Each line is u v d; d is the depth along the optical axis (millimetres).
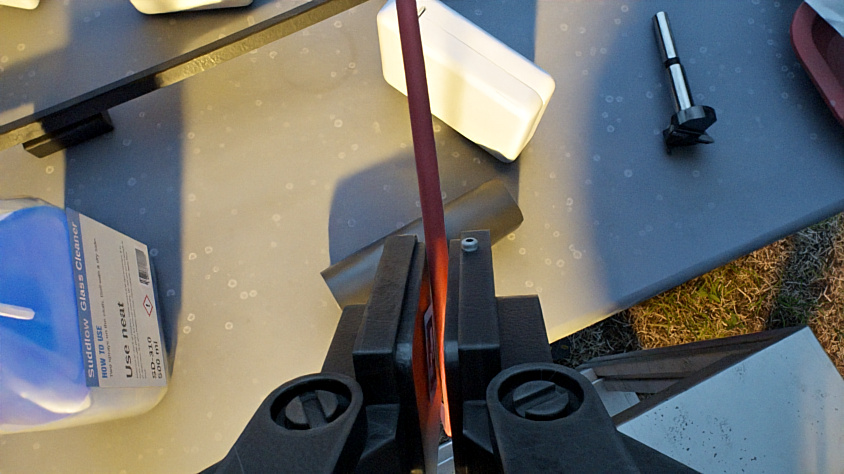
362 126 387
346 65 396
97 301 283
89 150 386
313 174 380
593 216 371
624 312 1093
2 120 391
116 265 310
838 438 444
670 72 375
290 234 371
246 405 349
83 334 264
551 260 365
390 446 74
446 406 123
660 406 451
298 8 367
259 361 355
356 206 375
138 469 342
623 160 379
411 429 82
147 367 317
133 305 318
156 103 392
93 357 268
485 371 76
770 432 446
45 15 408
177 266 368
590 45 397
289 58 398
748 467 441
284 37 402
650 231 368
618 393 917
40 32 405
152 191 379
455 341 79
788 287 1101
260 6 407
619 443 61
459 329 79
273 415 73
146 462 343
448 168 379
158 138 387
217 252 370
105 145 386
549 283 362
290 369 353
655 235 368
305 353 355
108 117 385
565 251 366
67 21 407
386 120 387
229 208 376
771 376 455
